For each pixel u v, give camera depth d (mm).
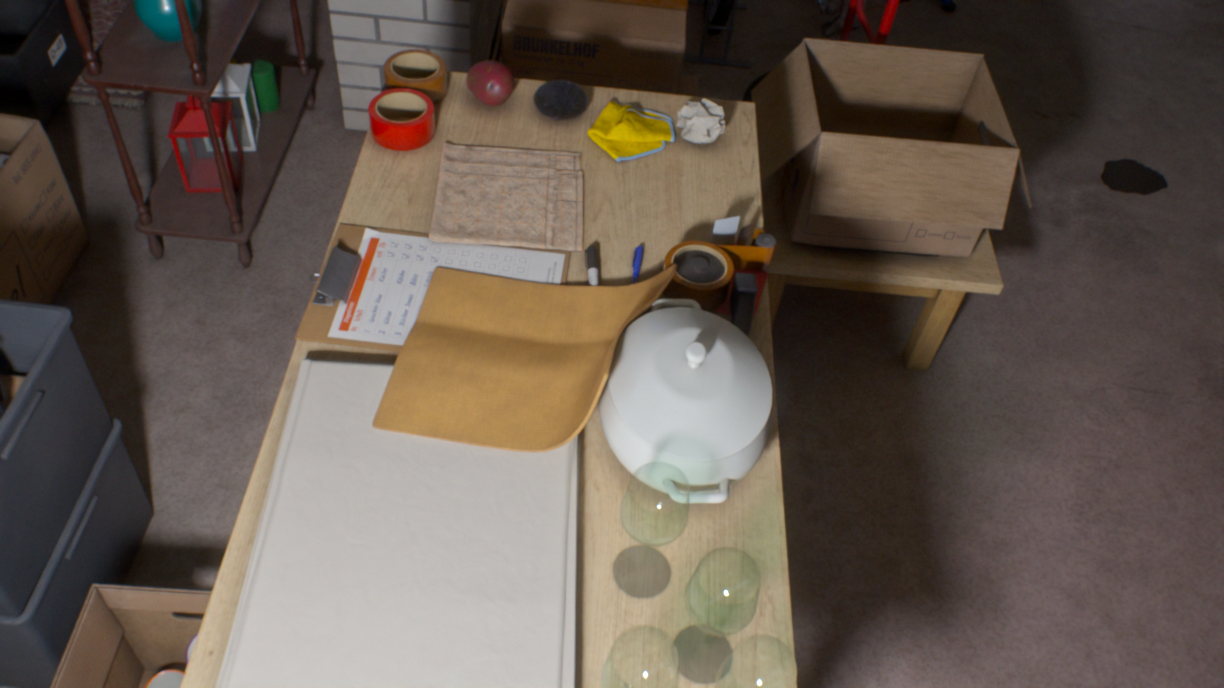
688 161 1717
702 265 1472
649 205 1634
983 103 2219
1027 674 2025
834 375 2493
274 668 1063
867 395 2461
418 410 1291
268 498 1194
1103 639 2091
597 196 1637
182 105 2453
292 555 1149
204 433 2214
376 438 1262
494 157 1670
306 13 3297
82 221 2508
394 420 1278
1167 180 3142
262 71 2683
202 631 1108
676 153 1728
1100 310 2733
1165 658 2076
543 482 1243
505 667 1087
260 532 1164
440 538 1180
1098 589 2168
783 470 2293
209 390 2290
